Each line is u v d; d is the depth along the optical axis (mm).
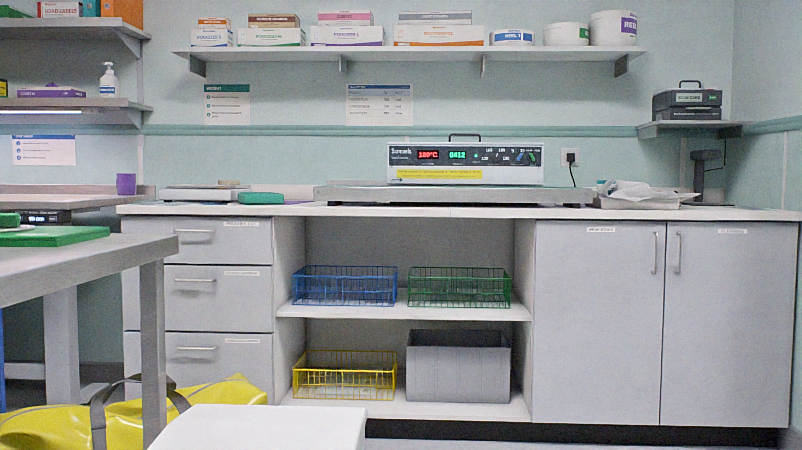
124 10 2870
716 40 2954
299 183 3084
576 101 3001
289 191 3073
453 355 2621
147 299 1294
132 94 3090
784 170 2501
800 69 2401
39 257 954
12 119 3125
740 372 2415
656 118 2823
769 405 2419
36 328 3192
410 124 3036
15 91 3114
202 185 2798
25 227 1186
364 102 3038
